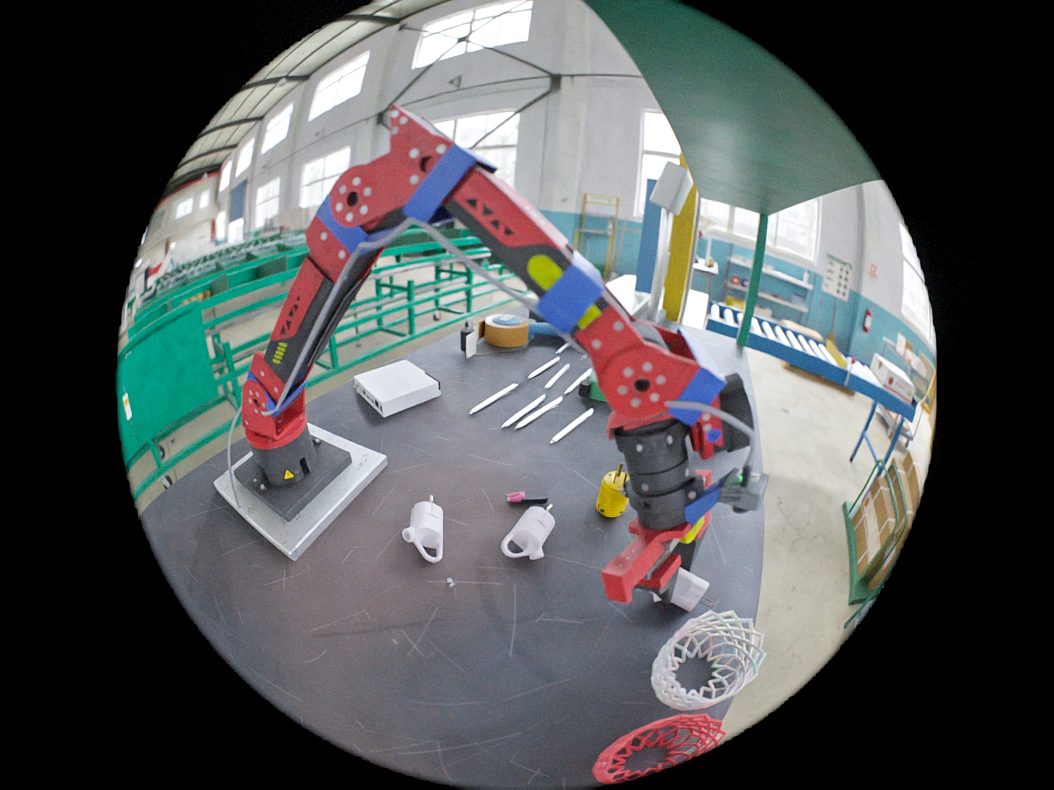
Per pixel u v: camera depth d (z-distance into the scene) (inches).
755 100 6.25
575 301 8.87
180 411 45.93
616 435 11.64
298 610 9.97
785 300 181.33
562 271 8.72
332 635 9.50
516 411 25.51
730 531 15.80
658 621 11.51
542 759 5.83
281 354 11.31
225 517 12.81
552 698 8.56
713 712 6.62
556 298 8.86
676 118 11.38
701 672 8.81
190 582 7.70
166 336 39.32
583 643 10.81
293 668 7.23
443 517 16.35
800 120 5.68
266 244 178.45
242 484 14.49
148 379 35.50
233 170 531.87
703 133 12.37
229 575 9.84
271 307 72.53
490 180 7.90
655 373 9.43
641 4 2.93
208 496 13.52
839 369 53.13
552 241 8.36
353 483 16.63
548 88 207.71
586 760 5.64
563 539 15.71
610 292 10.98
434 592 12.51
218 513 12.82
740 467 20.70
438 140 7.52
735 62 4.28
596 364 9.81
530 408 25.48
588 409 26.41
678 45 4.70
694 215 45.48
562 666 9.87
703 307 75.24
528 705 8.26
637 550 10.51
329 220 8.93
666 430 10.56
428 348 34.43
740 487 9.29
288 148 367.57
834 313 170.80
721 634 9.79
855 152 4.39
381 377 25.96
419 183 8.12
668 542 10.93
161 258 507.16
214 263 134.03
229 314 65.77
